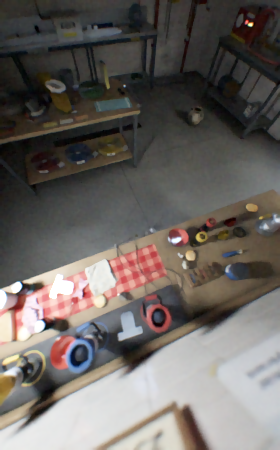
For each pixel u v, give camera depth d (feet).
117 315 2.460
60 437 1.240
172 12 9.035
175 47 10.470
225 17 9.090
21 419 1.804
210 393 1.043
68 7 7.602
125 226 6.309
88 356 1.790
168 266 2.873
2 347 2.317
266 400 0.839
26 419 1.755
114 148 7.081
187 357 1.596
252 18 6.921
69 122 4.929
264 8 7.443
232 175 7.590
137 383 1.522
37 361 2.200
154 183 7.284
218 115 9.680
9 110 4.900
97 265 2.807
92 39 7.709
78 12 7.796
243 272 2.617
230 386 1.023
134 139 6.284
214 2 9.322
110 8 8.074
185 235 2.959
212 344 1.641
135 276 2.781
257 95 8.918
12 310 2.480
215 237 3.138
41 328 2.145
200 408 0.972
